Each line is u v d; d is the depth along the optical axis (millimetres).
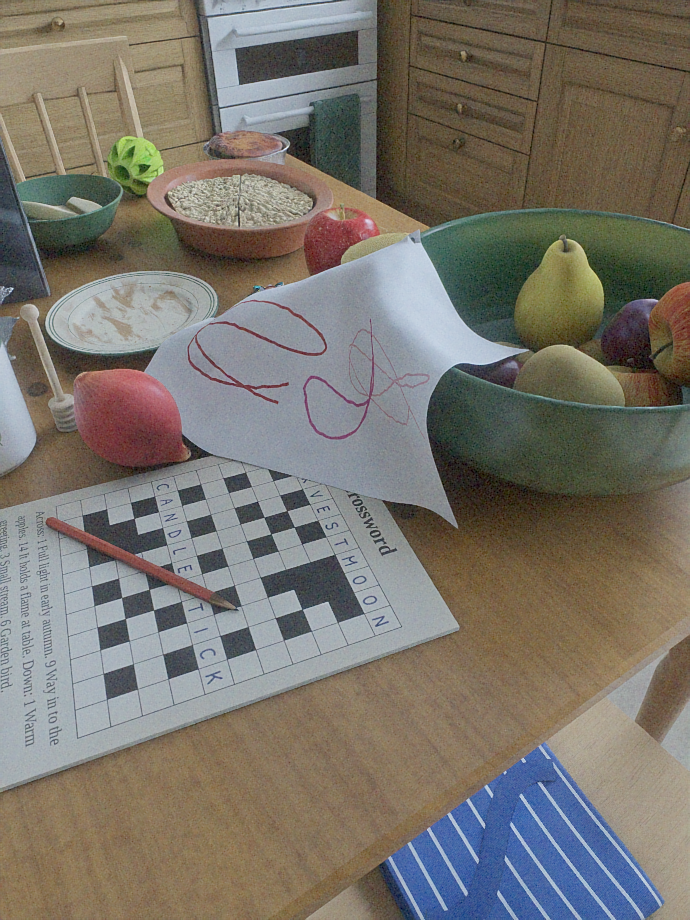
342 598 425
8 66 1044
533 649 399
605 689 386
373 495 492
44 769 348
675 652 675
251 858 318
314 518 478
